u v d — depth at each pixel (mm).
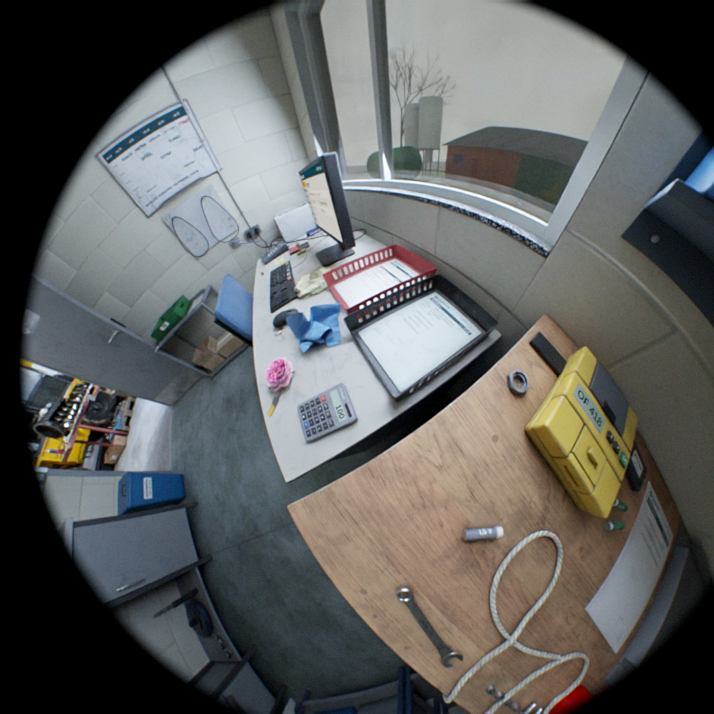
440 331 444
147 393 692
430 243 477
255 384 1177
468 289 472
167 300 639
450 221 354
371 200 547
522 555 105
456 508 148
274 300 534
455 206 307
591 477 104
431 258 524
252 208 738
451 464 174
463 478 165
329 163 237
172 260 516
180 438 869
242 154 387
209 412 1035
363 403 371
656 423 109
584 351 184
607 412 132
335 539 130
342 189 317
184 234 478
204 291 861
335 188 304
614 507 100
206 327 1109
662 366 93
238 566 448
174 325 655
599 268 142
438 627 66
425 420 1046
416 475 170
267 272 702
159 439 809
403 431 1019
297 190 852
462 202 333
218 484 745
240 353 1342
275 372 373
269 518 696
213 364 1187
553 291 245
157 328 541
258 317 526
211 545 471
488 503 147
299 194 890
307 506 148
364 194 551
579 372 168
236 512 668
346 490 161
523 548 110
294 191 845
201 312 978
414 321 461
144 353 550
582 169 88
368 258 570
